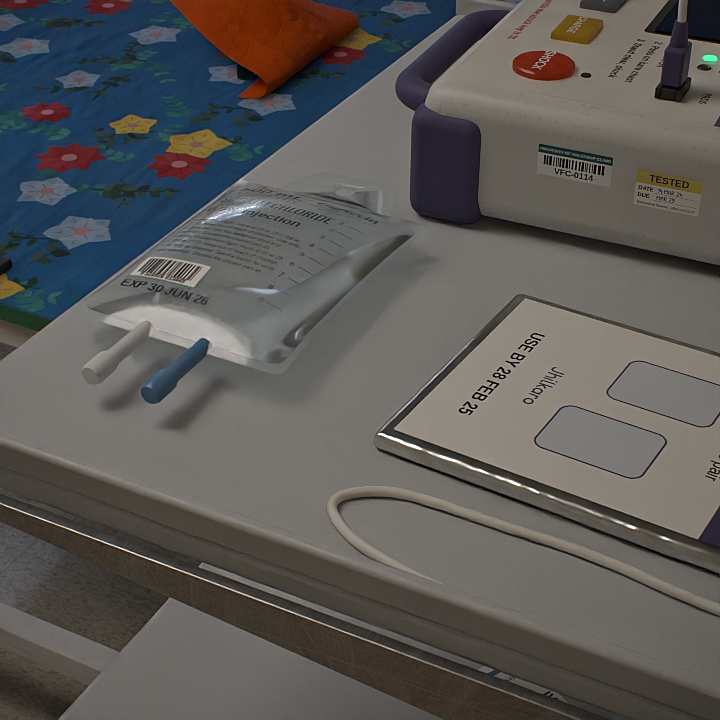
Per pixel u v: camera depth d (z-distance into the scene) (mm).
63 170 1916
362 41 2300
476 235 805
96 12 2400
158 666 946
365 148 896
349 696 925
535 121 763
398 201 838
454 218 809
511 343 696
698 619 554
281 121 2048
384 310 739
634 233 770
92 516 618
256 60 2118
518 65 792
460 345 712
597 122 752
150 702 920
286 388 681
